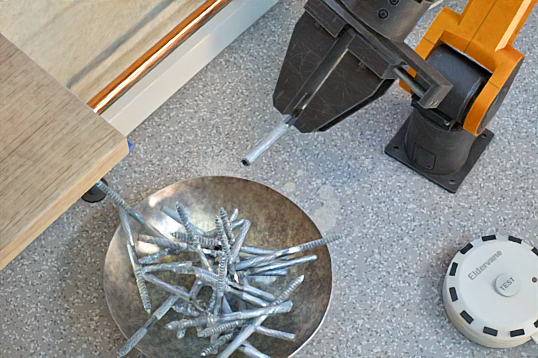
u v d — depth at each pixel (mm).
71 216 1037
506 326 946
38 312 984
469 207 1046
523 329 946
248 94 1113
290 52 728
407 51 693
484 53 935
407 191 1055
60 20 885
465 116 968
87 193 1046
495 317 950
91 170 573
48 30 880
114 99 957
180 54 1077
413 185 1059
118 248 974
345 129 1092
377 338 975
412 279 1006
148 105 1081
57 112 591
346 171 1066
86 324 979
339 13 708
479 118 936
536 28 1163
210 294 991
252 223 1023
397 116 1100
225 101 1108
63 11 880
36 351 964
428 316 986
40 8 851
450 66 948
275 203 1015
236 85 1119
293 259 973
